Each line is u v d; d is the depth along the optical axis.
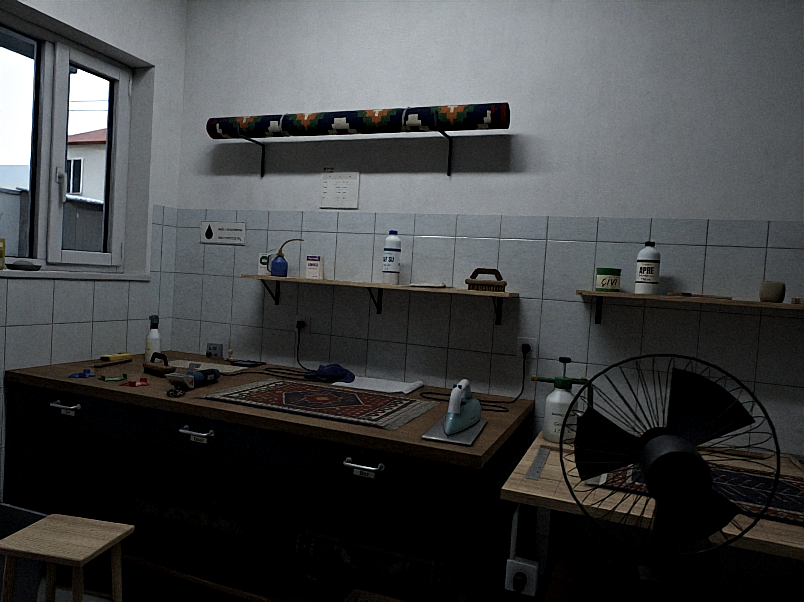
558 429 2.068
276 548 2.268
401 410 2.041
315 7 2.802
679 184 2.218
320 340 2.813
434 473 1.663
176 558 2.140
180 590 2.284
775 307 1.953
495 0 2.474
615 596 1.856
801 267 2.072
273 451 1.867
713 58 2.169
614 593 1.861
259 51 2.925
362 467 1.703
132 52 2.790
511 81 2.453
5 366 2.335
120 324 2.843
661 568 1.009
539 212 2.416
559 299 2.389
